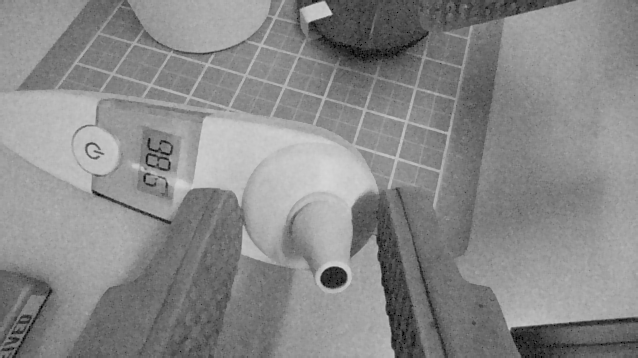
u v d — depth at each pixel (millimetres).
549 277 167
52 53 207
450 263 66
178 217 78
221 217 82
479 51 218
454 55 216
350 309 159
